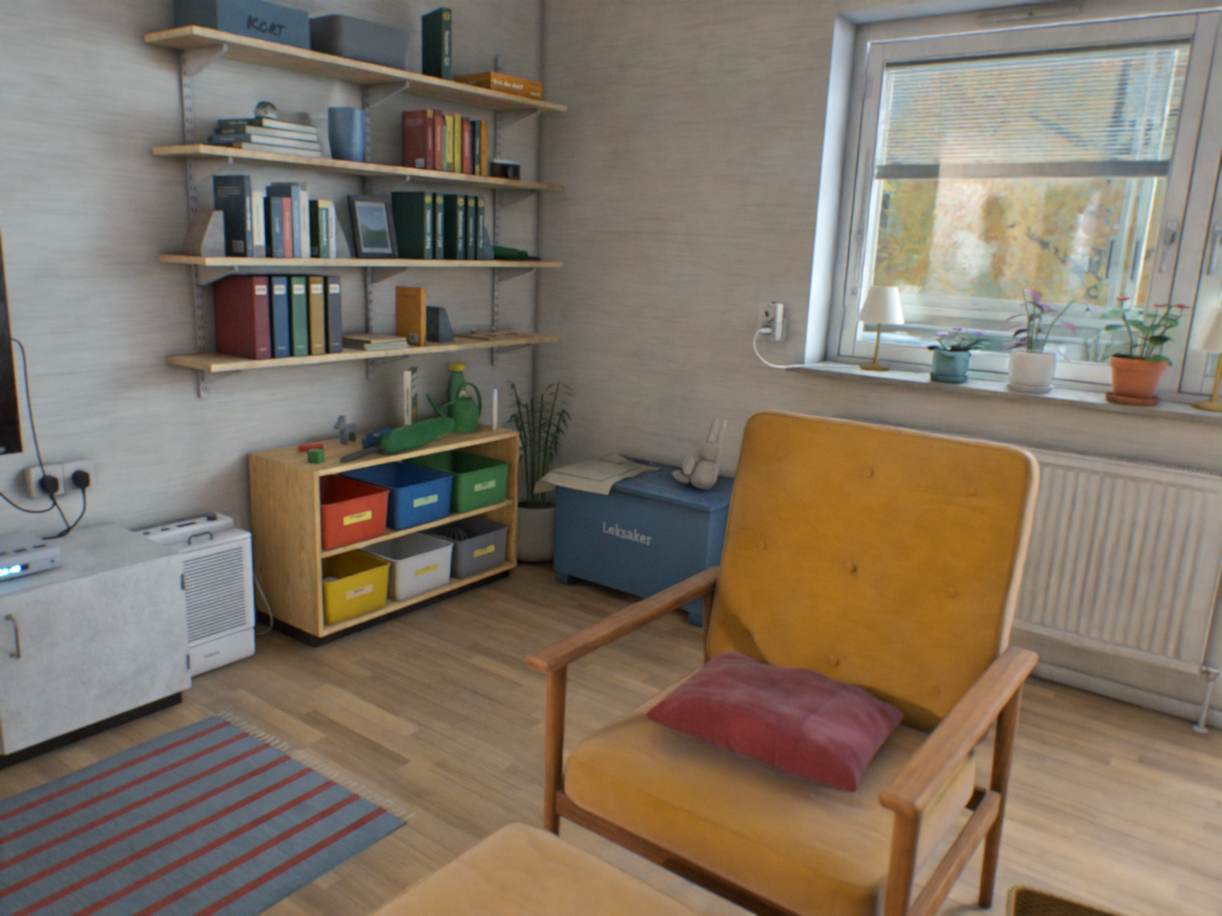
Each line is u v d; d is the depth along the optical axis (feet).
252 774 7.659
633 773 5.520
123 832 6.865
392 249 10.637
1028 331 9.695
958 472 6.011
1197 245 9.113
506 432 11.837
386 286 11.383
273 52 8.873
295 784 7.544
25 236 8.167
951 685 5.974
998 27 9.872
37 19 7.960
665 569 11.149
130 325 9.017
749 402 11.704
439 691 9.211
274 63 9.460
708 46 11.283
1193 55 8.907
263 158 8.881
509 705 8.990
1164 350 9.418
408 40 10.073
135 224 8.894
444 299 12.166
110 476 9.110
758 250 11.305
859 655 6.309
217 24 8.371
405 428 10.593
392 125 11.052
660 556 11.163
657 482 11.527
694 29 11.360
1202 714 8.994
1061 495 9.393
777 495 6.710
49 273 8.370
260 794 7.392
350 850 6.765
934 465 6.083
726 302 11.680
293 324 9.507
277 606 10.339
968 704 5.238
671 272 12.097
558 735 5.814
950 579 6.010
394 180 10.577
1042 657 10.036
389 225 10.614
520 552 12.956
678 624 11.070
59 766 7.689
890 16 10.343
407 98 11.158
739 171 11.293
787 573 6.636
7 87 7.870
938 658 6.007
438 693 9.170
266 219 9.215
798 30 10.580
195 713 8.611
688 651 10.345
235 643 9.606
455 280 12.263
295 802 7.307
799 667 6.558
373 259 10.236
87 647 7.823
